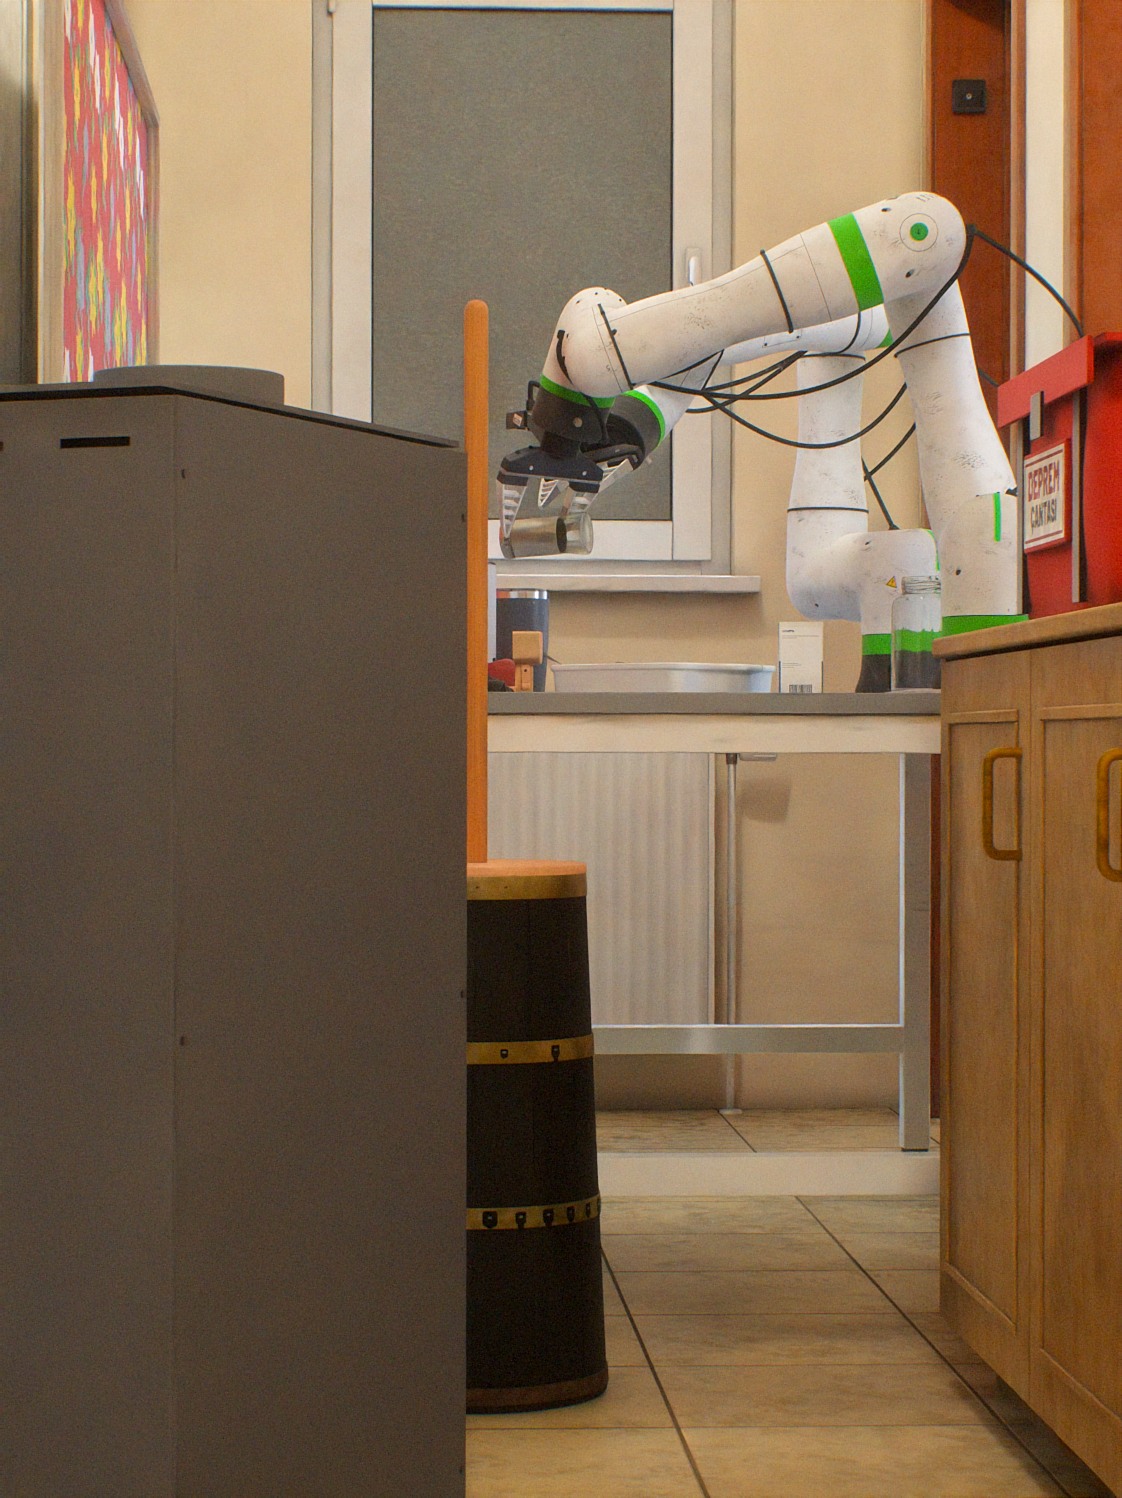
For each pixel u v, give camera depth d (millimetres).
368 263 6310
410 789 2665
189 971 2325
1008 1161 3176
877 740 3748
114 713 2326
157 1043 2313
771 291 4258
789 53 6296
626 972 6151
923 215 4236
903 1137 5499
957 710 3464
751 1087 6294
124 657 2323
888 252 4237
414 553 2672
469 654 3531
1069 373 3149
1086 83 4828
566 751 3727
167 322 6233
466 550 2767
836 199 6301
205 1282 2348
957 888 3462
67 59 3966
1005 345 6121
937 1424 3358
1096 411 3116
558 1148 3449
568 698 3717
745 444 6292
